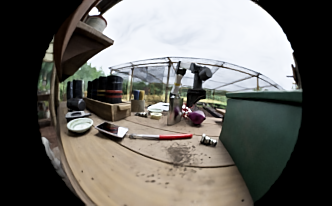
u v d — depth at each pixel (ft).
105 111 0.820
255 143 0.197
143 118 1.153
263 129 0.170
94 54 0.537
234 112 0.488
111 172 0.209
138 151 0.444
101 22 0.277
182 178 0.265
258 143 0.175
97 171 0.167
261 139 0.164
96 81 0.999
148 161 0.371
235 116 0.465
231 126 0.495
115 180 0.175
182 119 1.311
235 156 0.321
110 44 0.459
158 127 0.902
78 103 0.678
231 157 0.359
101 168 0.200
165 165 0.357
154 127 0.891
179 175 0.286
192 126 1.017
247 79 8.482
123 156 0.358
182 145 0.574
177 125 1.024
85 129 0.384
